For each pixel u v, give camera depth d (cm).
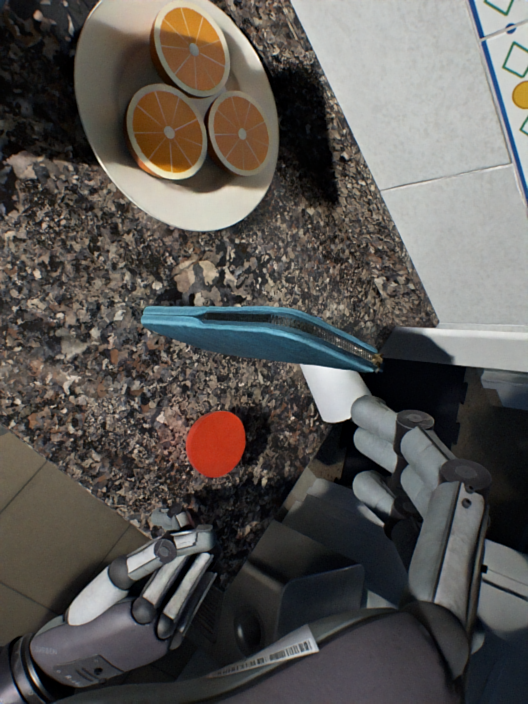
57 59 35.3
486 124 40.0
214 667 150.4
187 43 38.0
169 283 42.8
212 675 9.0
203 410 46.2
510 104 37.6
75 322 37.7
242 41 43.6
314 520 173.0
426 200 49.2
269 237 50.0
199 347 44.1
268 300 50.5
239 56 43.8
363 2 38.3
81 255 37.6
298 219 52.4
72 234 37.0
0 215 33.7
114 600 32.6
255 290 49.3
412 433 17.1
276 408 52.5
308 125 49.1
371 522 165.4
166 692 8.1
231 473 49.1
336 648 9.0
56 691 33.3
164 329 38.9
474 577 12.0
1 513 117.6
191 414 45.4
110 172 36.6
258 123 43.2
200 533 31.9
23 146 34.3
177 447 44.7
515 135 39.2
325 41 42.7
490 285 52.6
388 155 47.8
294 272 52.7
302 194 52.6
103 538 135.5
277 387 52.3
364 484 20.6
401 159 47.3
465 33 35.8
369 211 53.1
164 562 32.1
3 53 33.0
